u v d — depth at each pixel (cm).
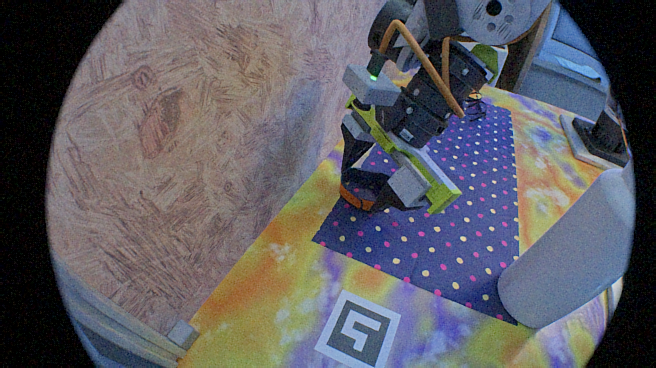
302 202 34.8
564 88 90.3
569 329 23.7
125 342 14.7
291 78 25.7
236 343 22.5
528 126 53.2
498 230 32.7
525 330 23.9
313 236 31.1
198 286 23.3
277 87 24.2
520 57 76.9
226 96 18.9
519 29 16.4
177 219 18.6
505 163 42.9
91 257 13.0
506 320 24.6
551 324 24.2
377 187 37.3
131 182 14.3
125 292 15.9
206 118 18.0
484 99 61.0
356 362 21.9
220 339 22.6
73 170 10.8
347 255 29.4
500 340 23.3
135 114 13.1
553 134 51.8
